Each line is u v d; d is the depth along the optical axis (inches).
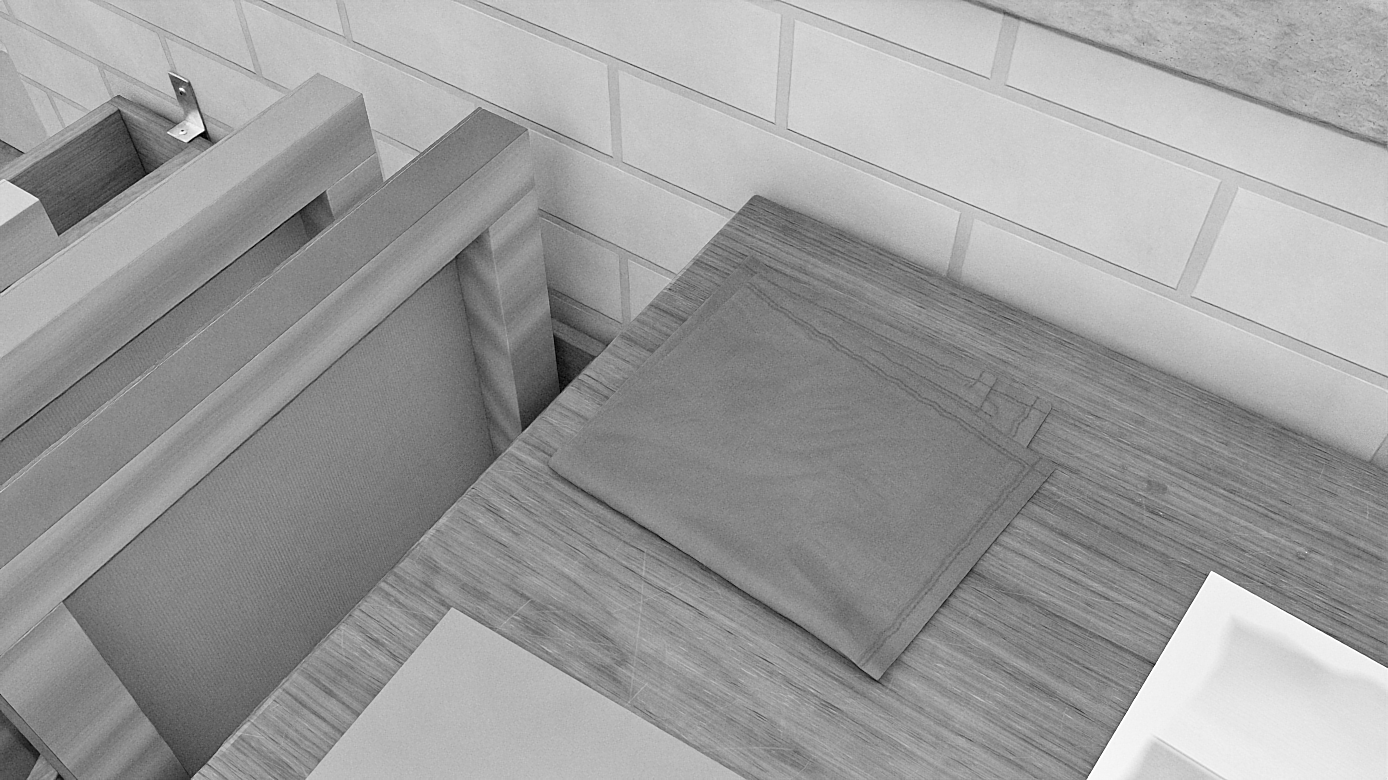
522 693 20.20
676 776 19.33
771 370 24.54
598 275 34.43
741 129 27.65
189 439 24.36
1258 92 19.32
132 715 26.56
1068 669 20.67
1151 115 21.78
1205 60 19.47
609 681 20.47
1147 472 23.26
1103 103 22.16
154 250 26.99
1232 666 20.64
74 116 47.08
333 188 30.93
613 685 20.43
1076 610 21.38
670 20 26.73
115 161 43.29
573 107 30.40
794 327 25.27
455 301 32.64
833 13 24.20
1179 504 22.80
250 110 39.33
